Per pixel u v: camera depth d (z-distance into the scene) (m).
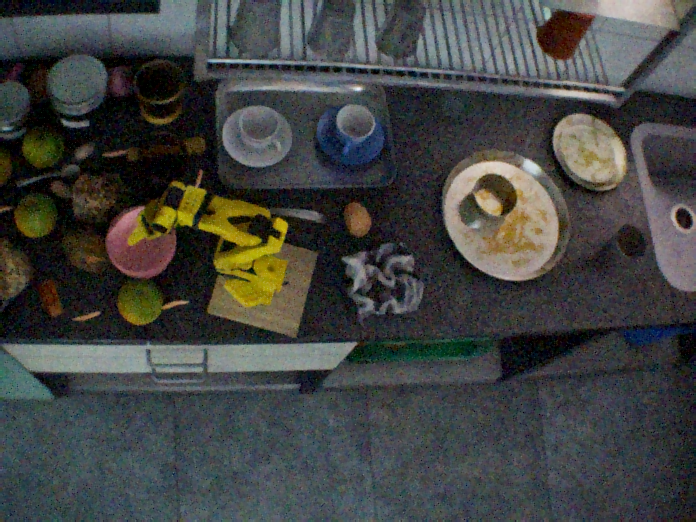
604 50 1.506
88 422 1.909
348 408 2.085
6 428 1.845
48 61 1.361
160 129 1.362
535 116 1.564
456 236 1.415
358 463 2.035
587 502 2.133
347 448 2.044
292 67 1.024
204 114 1.393
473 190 1.460
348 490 2.002
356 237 1.372
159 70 1.329
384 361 2.042
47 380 1.682
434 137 1.486
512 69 1.569
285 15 1.337
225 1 1.279
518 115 1.554
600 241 1.489
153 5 0.906
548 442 2.176
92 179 1.267
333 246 1.356
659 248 1.516
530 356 1.980
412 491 2.039
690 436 2.288
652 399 2.304
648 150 1.699
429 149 1.473
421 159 1.461
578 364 2.223
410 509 2.019
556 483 2.135
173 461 1.926
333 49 1.025
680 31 0.948
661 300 1.474
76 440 1.883
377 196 1.411
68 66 1.224
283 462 1.992
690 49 1.501
